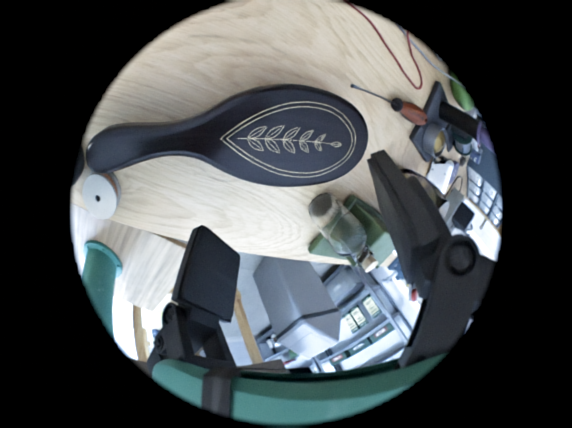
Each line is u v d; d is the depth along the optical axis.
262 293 1.424
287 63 0.127
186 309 0.065
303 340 1.055
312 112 0.125
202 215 0.184
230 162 0.126
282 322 1.164
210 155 0.117
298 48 0.120
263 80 0.130
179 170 0.148
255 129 0.118
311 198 0.226
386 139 0.215
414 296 0.220
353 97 0.166
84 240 0.222
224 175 0.169
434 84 0.179
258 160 0.133
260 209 0.208
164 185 0.150
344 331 1.891
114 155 0.084
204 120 0.102
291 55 0.123
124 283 0.332
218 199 0.181
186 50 0.090
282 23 0.099
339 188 0.234
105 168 0.085
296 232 0.252
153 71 0.088
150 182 0.142
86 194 0.097
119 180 0.124
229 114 0.106
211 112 0.102
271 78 0.131
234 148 0.121
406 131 0.220
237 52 0.108
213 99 0.126
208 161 0.120
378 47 0.132
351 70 0.146
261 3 0.079
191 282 0.068
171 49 0.083
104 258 0.248
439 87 0.174
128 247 0.290
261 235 0.232
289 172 0.148
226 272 0.090
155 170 0.138
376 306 1.570
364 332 1.700
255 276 1.557
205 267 0.078
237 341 2.461
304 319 1.040
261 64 0.121
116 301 1.194
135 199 0.142
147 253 0.318
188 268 0.071
